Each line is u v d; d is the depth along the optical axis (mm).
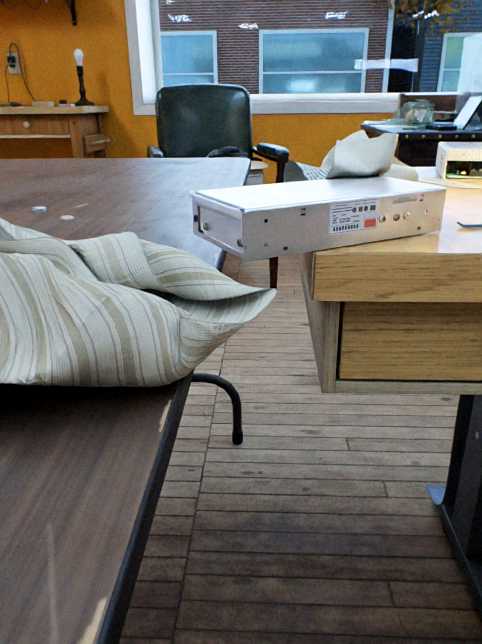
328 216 404
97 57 3240
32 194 837
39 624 146
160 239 555
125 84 3292
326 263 409
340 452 1404
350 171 503
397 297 417
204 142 2723
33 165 1227
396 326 450
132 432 231
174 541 1126
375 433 1483
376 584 1021
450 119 2464
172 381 250
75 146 2977
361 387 474
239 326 281
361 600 989
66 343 230
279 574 1045
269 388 1720
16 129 2960
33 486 199
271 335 2108
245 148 2786
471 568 993
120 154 3457
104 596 155
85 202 765
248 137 2782
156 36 3575
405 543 1114
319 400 1648
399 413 1576
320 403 1632
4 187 910
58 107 2872
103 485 199
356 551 1096
